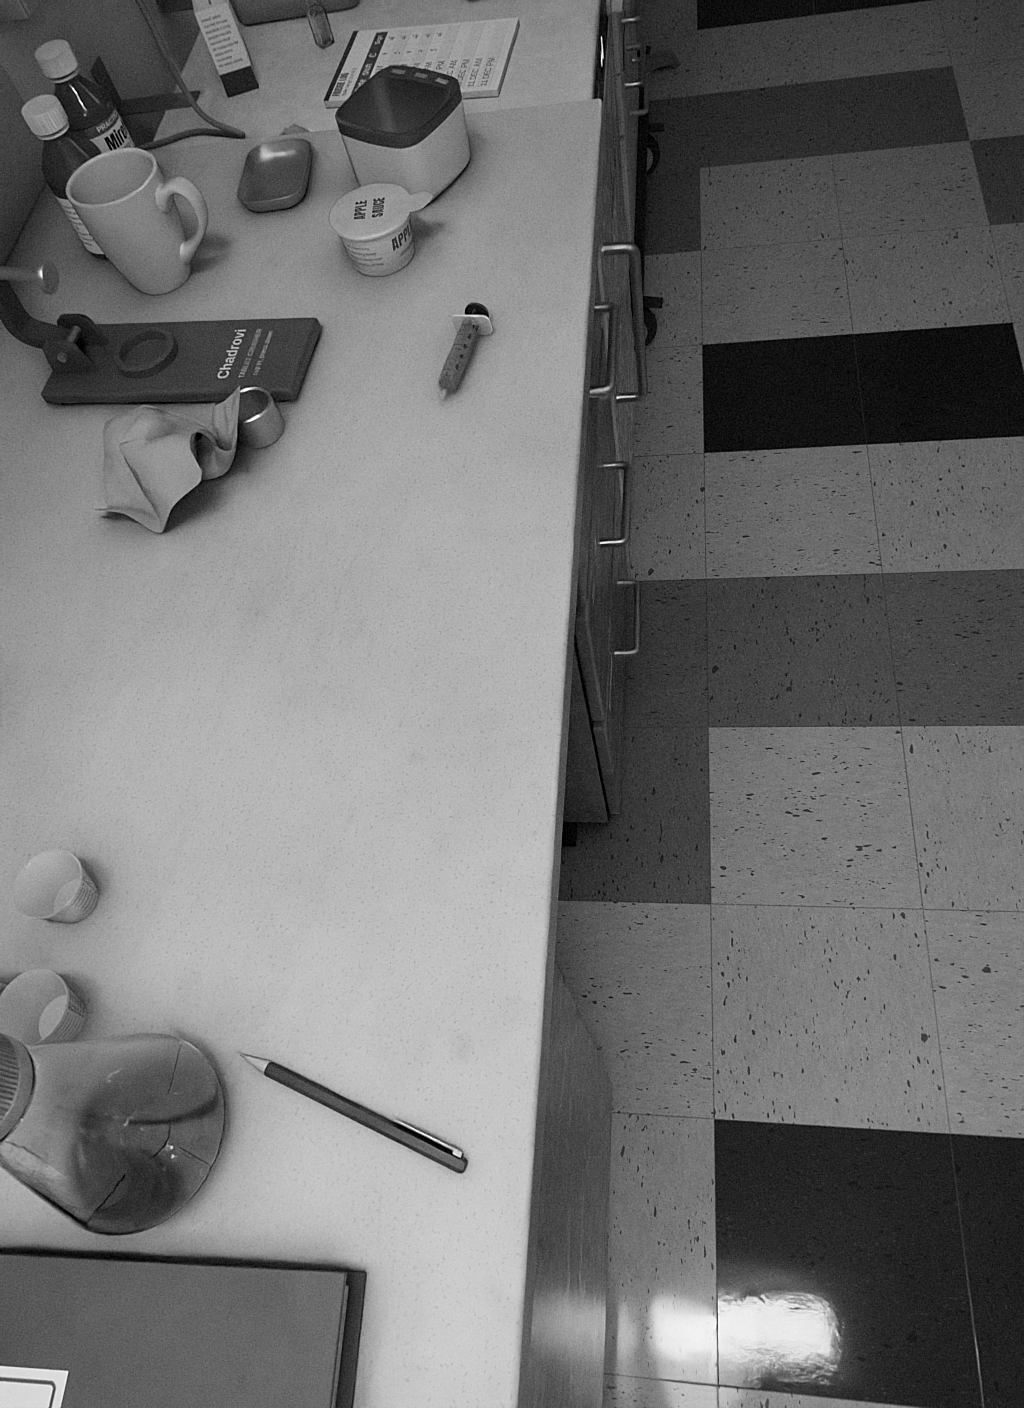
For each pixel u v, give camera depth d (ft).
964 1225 4.056
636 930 4.868
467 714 2.161
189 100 3.622
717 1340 3.998
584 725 3.951
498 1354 1.572
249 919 2.005
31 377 2.979
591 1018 4.696
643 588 5.859
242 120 3.847
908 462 6.005
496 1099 1.761
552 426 2.542
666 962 4.768
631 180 6.183
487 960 1.887
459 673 2.216
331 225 2.852
